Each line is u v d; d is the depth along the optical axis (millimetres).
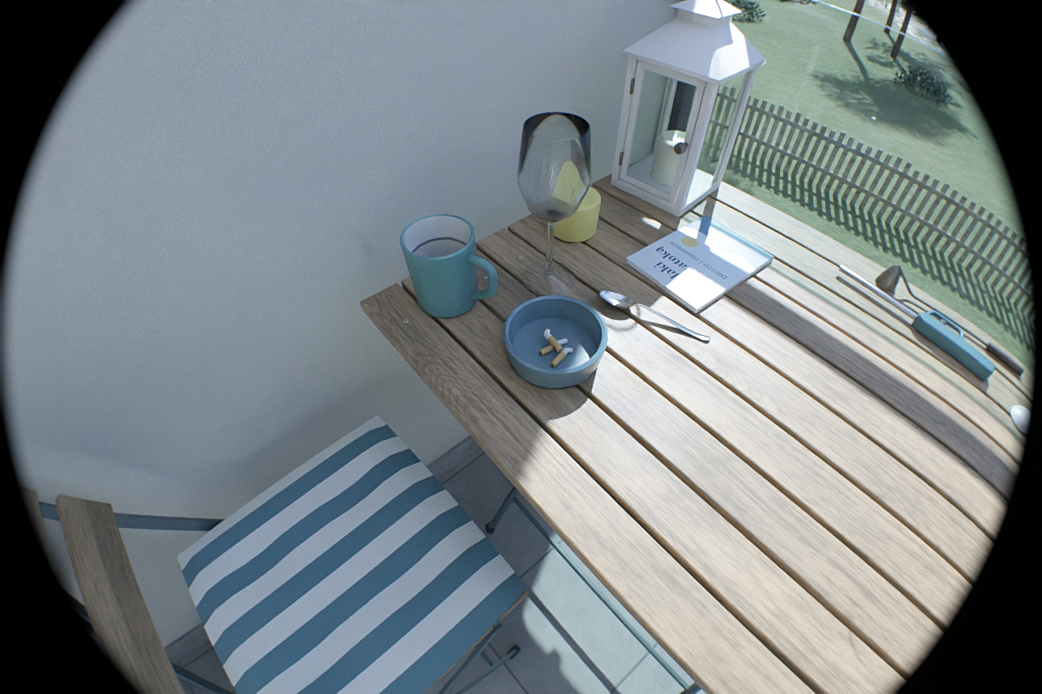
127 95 330
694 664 308
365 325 687
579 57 642
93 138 329
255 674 466
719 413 448
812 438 426
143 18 301
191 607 799
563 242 630
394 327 530
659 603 338
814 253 617
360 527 582
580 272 588
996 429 419
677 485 401
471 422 446
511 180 707
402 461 653
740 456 423
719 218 664
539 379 455
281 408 671
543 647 904
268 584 535
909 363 483
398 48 469
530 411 457
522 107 633
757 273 584
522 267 596
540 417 449
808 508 383
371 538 573
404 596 532
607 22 633
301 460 773
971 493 376
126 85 325
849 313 536
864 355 492
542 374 444
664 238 620
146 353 478
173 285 458
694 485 402
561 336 507
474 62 540
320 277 583
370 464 642
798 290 563
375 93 484
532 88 623
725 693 294
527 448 427
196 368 534
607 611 947
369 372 756
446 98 546
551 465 415
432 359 498
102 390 462
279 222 501
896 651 296
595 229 632
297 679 467
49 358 399
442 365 492
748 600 335
